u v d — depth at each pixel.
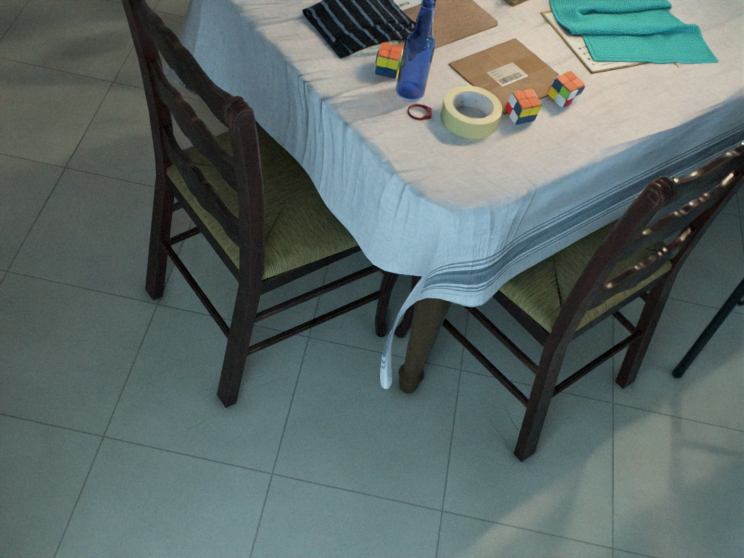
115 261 2.501
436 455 2.253
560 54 2.060
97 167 2.709
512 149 1.831
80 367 2.281
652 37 2.136
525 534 2.152
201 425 2.223
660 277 2.135
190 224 2.617
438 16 2.085
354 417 2.290
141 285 2.461
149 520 2.059
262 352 2.376
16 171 2.659
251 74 2.076
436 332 2.143
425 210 1.699
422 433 2.286
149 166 2.738
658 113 1.942
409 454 2.245
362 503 2.149
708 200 1.811
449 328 2.278
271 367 2.351
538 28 2.112
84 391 2.241
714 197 1.837
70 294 2.414
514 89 1.955
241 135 1.569
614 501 2.235
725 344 2.588
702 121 1.987
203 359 2.341
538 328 1.992
